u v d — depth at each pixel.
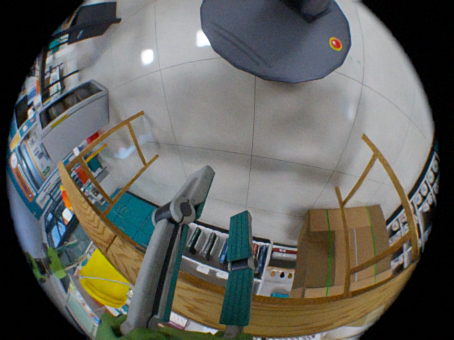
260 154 0.857
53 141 0.467
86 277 0.135
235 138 0.845
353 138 0.530
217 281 1.473
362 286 0.277
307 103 0.551
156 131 1.033
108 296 0.149
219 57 0.545
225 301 0.074
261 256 1.441
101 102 0.881
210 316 0.078
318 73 0.278
